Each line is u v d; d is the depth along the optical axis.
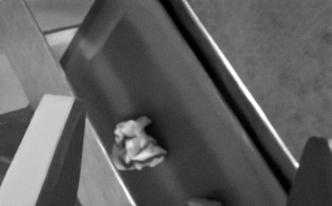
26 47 0.508
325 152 0.087
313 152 0.090
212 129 0.573
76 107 0.094
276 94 0.285
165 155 0.643
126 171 0.712
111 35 0.675
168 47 0.599
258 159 0.509
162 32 0.602
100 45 0.695
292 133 0.283
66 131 0.088
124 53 0.663
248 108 0.535
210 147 0.581
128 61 0.660
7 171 0.086
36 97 0.514
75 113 0.092
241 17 0.292
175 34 0.560
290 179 0.514
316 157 0.088
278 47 0.278
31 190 0.076
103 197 0.459
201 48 0.566
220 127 0.564
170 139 0.630
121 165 0.661
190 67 0.553
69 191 0.095
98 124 0.741
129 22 0.643
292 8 0.267
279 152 0.517
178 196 0.640
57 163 0.081
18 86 1.090
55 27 0.959
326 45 0.257
